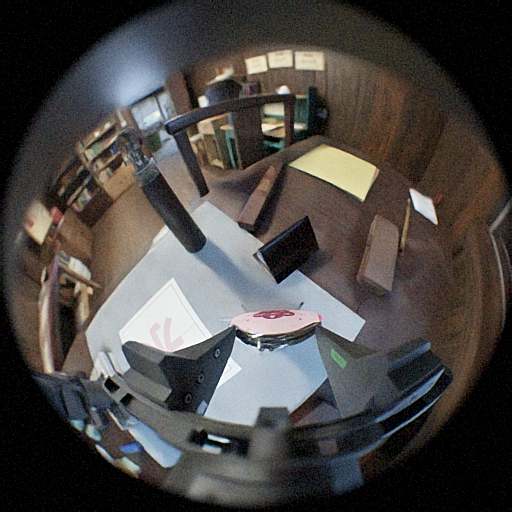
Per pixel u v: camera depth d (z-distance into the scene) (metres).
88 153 1.114
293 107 0.419
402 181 0.352
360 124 0.795
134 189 2.177
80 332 0.177
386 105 0.483
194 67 1.106
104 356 0.135
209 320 0.208
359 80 0.465
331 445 0.063
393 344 0.143
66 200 1.144
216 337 0.085
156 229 1.444
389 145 0.725
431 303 0.150
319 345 0.088
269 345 0.077
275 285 0.228
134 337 0.188
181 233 0.223
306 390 0.138
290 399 0.133
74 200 1.370
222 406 0.132
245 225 0.277
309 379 0.147
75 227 1.145
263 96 0.322
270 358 0.172
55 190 0.775
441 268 0.176
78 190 1.274
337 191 0.330
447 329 0.107
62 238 0.798
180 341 0.189
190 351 0.063
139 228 1.511
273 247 0.202
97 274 1.228
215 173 1.862
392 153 0.751
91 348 0.158
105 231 1.669
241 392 0.146
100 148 1.295
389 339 0.150
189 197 1.648
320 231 0.273
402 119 0.464
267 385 0.150
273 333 0.093
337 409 0.100
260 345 0.078
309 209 0.305
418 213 0.270
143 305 0.226
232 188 0.370
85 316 0.680
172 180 1.983
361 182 0.338
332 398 0.123
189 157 0.336
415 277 0.190
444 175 0.291
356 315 0.184
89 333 0.180
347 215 0.287
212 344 0.075
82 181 1.373
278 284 0.218
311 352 0.169
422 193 0.316
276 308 0.209
